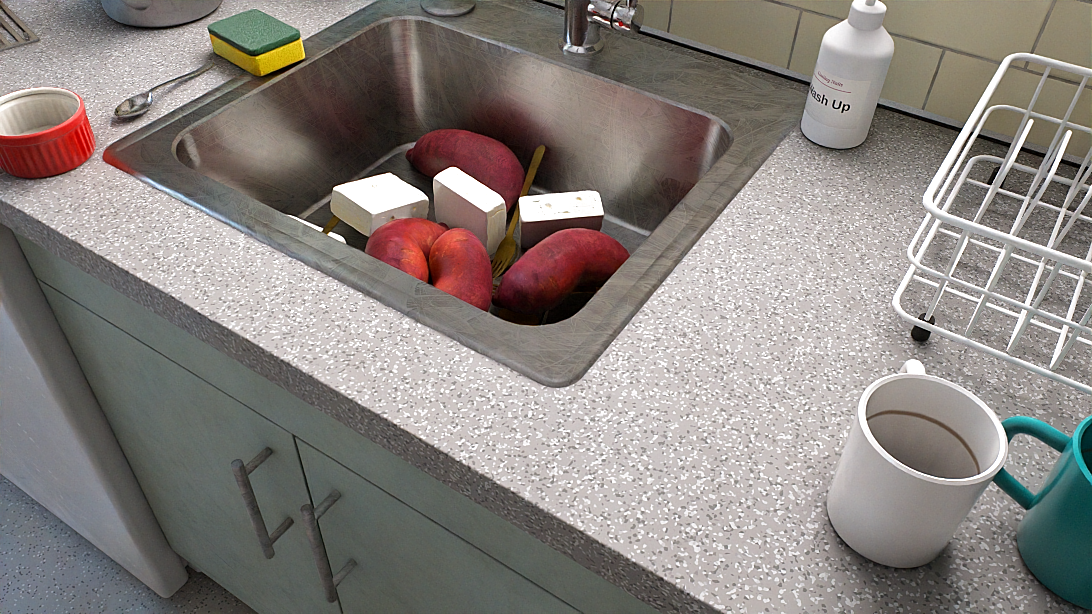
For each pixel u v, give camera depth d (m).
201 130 0.908
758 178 0.854
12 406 1.260
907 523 0.518
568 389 0.656
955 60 0.891
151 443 1.129
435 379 0.660
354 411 0.654
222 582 1.340
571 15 0.993
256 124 0.966
